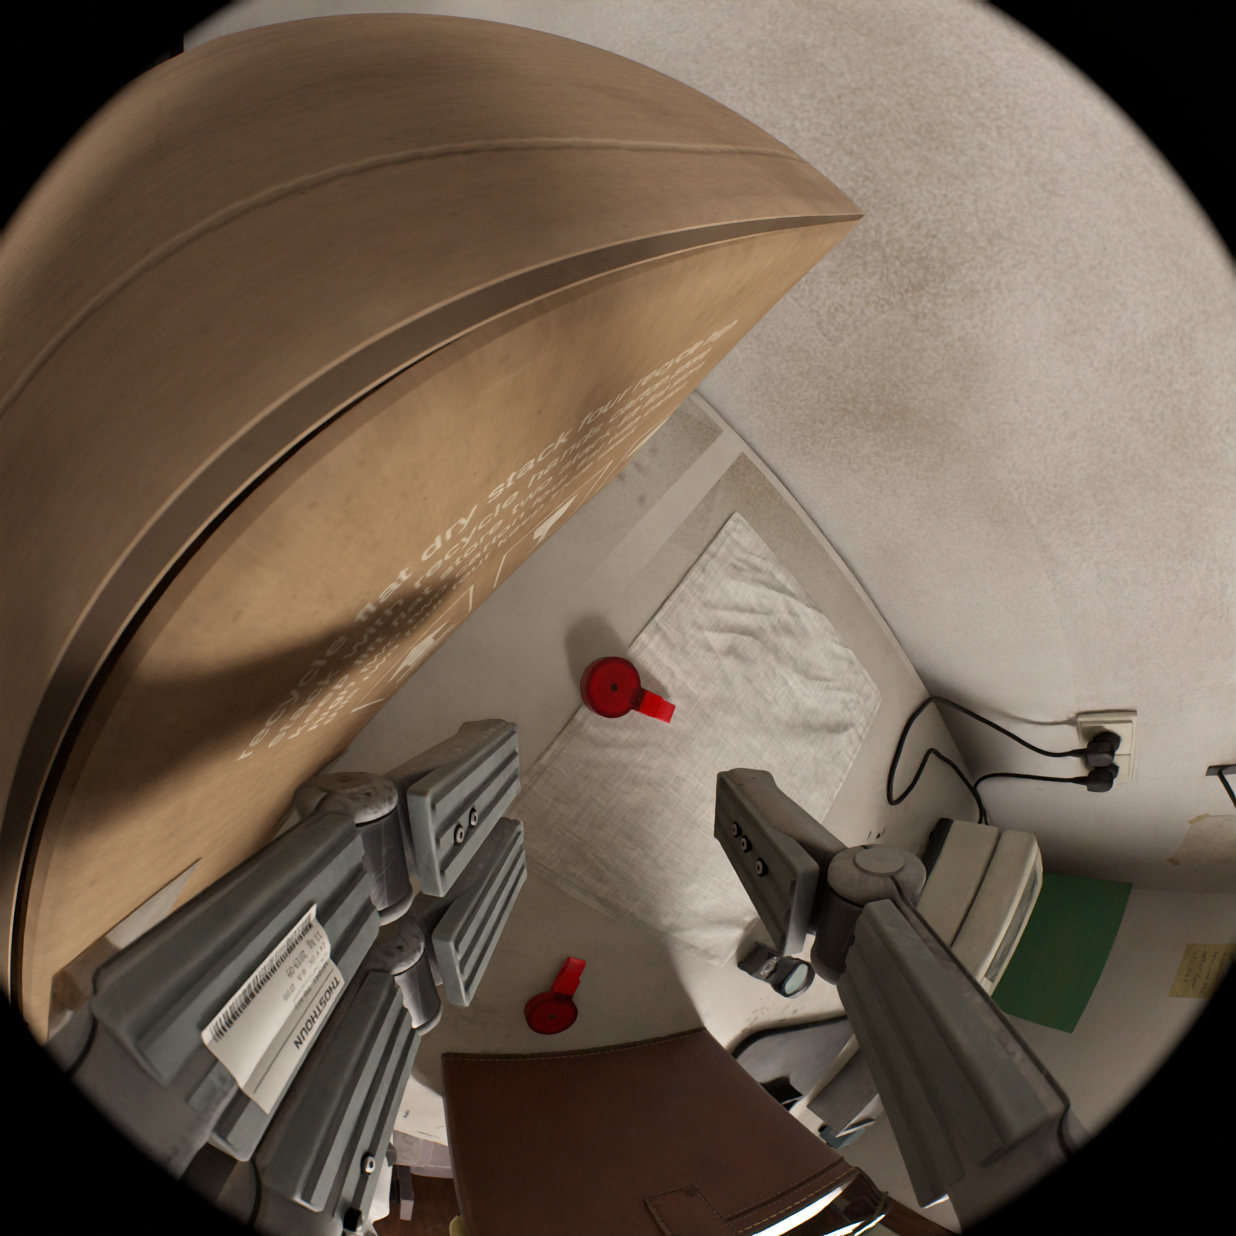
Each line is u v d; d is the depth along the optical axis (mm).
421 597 92
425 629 136
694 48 90
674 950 255
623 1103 155
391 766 214
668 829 267
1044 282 96
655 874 259
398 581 66
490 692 241
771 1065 253
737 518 323
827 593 352
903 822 365
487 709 239
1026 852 250
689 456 317
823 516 369
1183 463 73
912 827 371
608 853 250
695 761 281
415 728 223
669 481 307
